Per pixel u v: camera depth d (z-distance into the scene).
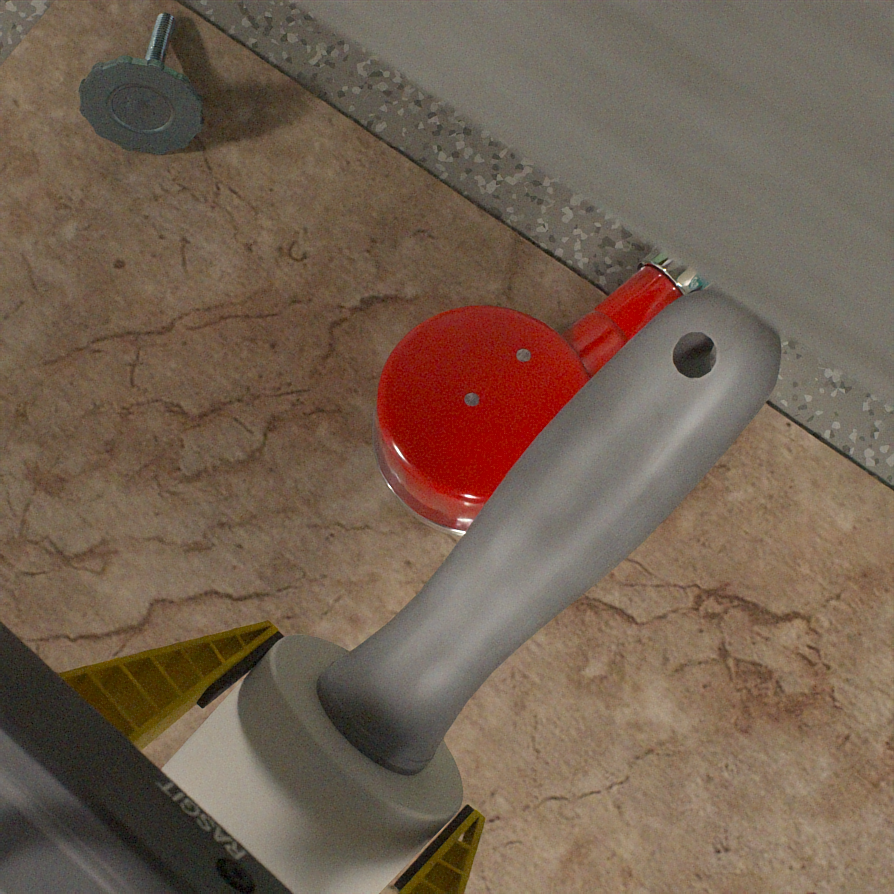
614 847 0.741
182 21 0.806
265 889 0.370
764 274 0.206
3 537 0.763
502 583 0.528
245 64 0.802
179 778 0.548
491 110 0.214
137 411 0.773
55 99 0.799
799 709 0.751
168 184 0.792
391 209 0.790
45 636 0.756
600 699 0.752
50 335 0.779
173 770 0.552
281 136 0.796
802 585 0.760
